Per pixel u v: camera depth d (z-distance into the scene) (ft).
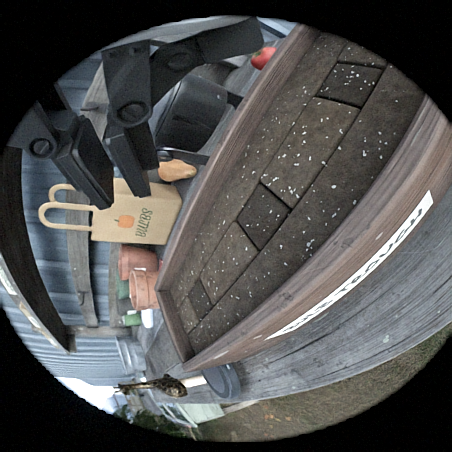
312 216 0.375
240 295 0.521
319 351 0.575
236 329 0.422
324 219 0.354
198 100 0.670
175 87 0.607
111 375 9.476
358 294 0.518
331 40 0.291
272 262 0.446
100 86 1.005
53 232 2.009
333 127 0.335
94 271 2.637
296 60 0.390
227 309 0.561
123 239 1.632
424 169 0.180
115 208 1.404
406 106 0.207
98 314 3.629
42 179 1.531
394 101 0.223
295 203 0.414
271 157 0.478
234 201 0.580
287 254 0.416
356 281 0.403
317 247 0.360
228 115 1.209
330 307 0.526
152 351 2.342
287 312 0.340
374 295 0.476
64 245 2.212
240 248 0.538
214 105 0.713
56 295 2.676
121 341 2.887
